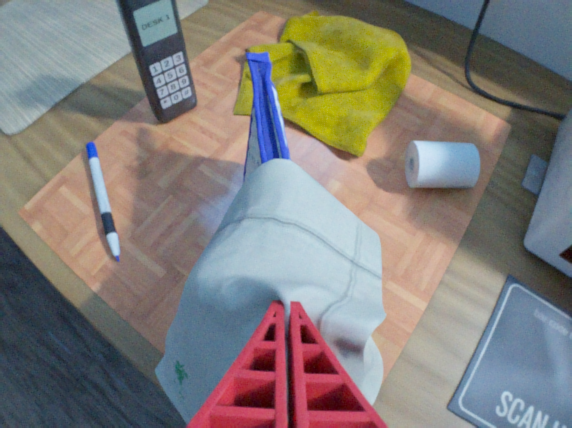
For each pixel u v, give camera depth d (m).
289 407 0.106
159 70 0.340
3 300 1.052
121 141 0.389
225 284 0.166
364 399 0.095
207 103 0.415
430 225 0.340
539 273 0.316
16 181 0.366
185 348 0.210
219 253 0.202
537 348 0.280
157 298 0.305
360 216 0.344
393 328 0.294
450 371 0.277
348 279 0.204
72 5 0.534
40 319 1.028
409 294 0.308
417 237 0.334
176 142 0.387
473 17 0.489
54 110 0.417
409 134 0.393
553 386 0.263
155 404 0.926
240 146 0.384
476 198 0.354
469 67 0.455
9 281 1.084
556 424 0.248
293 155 0.378
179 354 0.222
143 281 0.313
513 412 0.256
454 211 0.347
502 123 0.405
